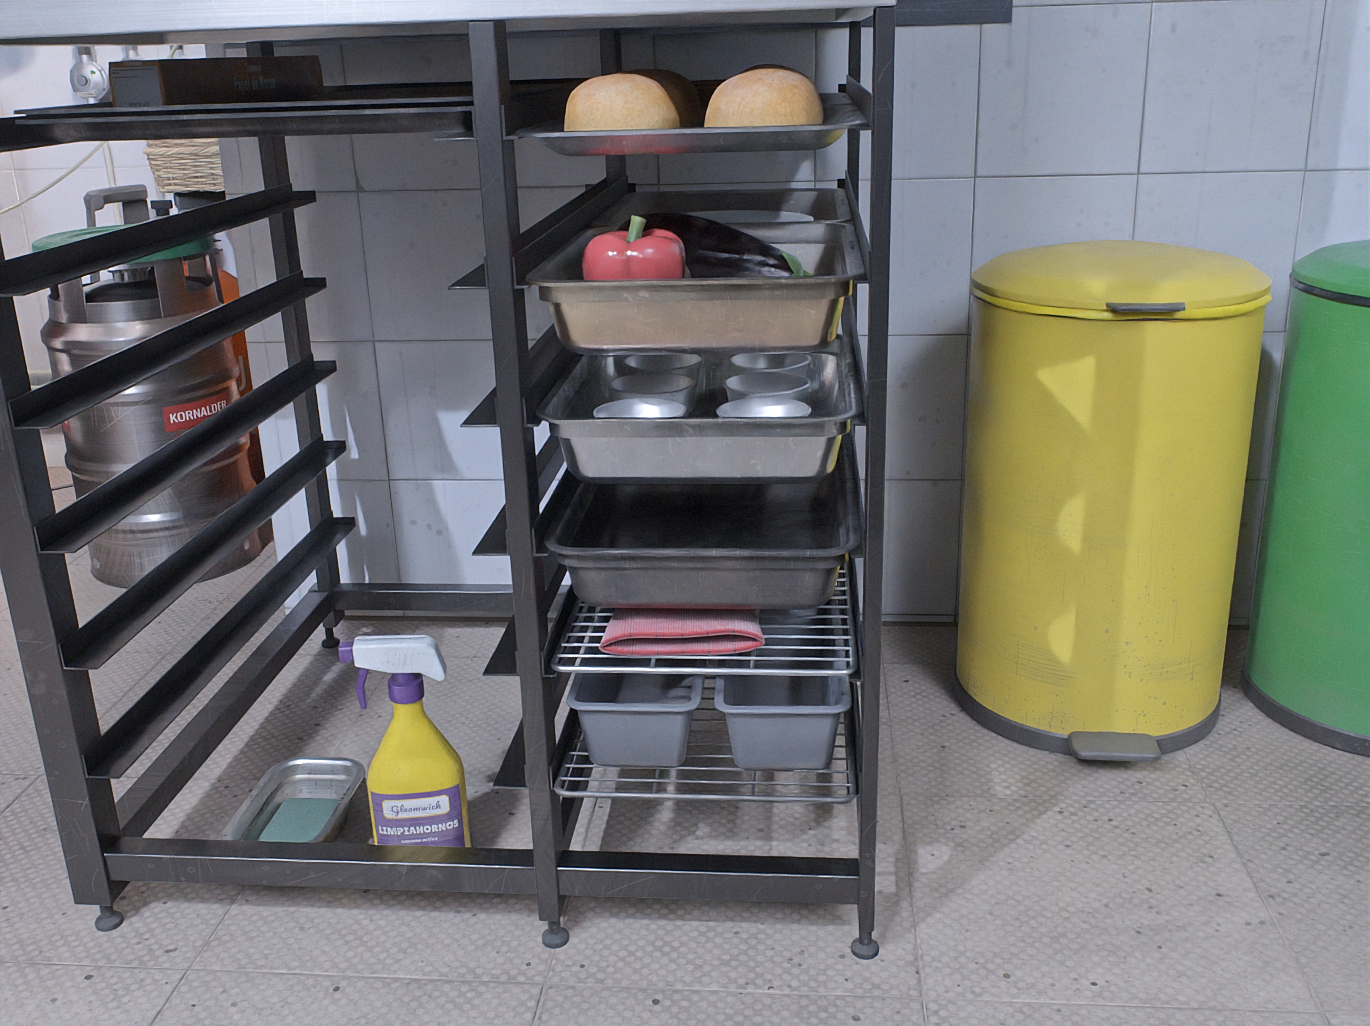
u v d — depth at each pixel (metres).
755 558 1.066
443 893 1.295
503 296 0.999
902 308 1.706
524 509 1.057
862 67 1.611
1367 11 1.538
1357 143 1.588
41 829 1.425
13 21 0.960
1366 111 1.574
